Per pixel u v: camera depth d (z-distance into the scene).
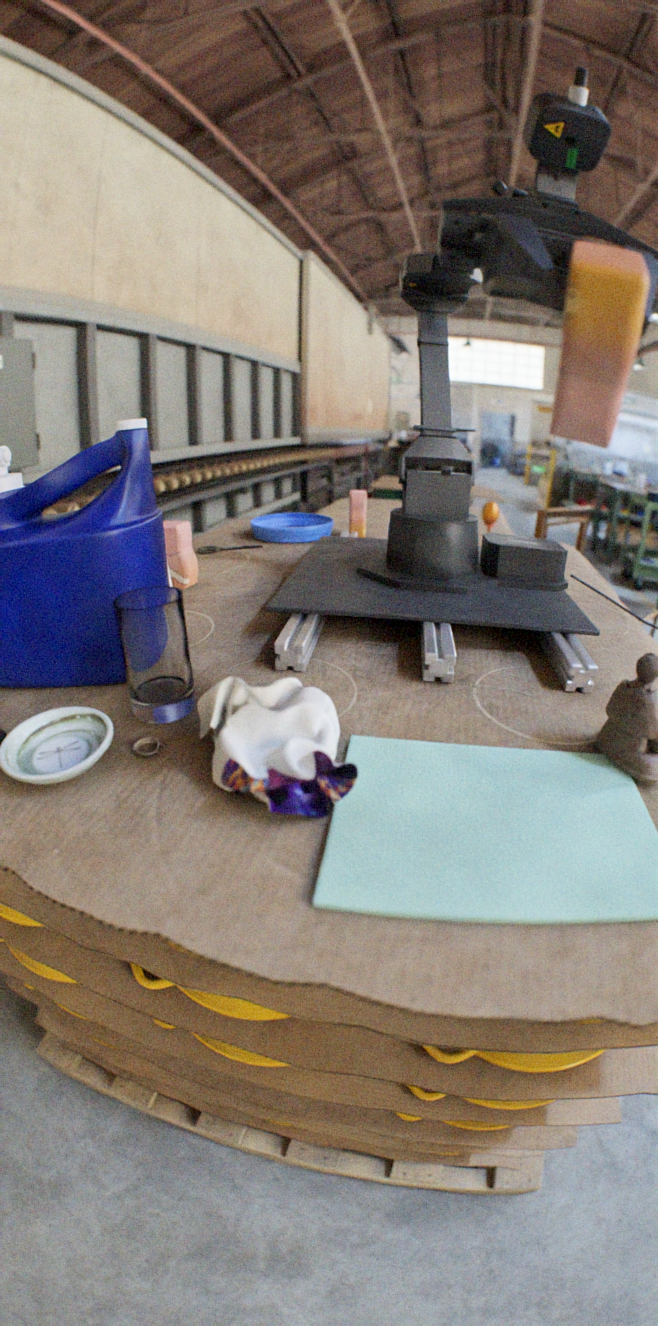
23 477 1.411
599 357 0.168
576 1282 0.339
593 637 0.586
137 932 0.228
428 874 0.264
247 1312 0.335
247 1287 0.385
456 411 18.309
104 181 1.221
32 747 0.346
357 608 0.545
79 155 1.029
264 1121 0.629
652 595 3.851
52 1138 0.595
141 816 0.304
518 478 14.118
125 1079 0.670
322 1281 0.408
